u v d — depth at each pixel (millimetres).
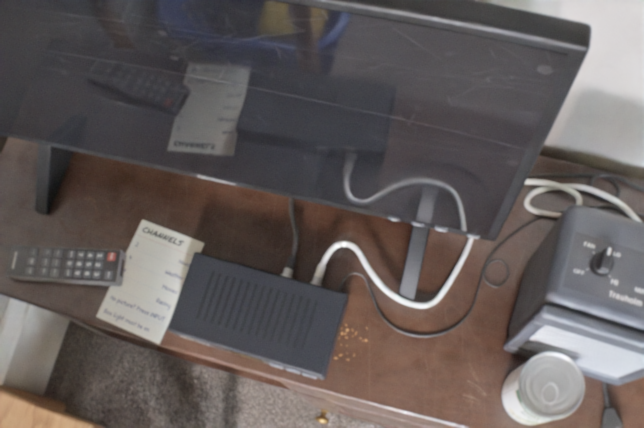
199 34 555
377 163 708
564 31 446
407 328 877
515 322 806
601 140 905
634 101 797
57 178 976
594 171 929
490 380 845
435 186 724
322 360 830
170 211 960
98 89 710
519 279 886
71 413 1432
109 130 818
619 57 729
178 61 608
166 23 551
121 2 535
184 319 861
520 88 507
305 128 674
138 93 695
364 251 917
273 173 813
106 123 798
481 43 468
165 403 1425
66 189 986
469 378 848
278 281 869
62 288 933
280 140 717
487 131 583
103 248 949
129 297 920
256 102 647
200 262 886
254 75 598
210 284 874
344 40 511
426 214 809
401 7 462
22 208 982
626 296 644
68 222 967
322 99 608
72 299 926
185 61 605
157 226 952
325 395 940
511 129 569
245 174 840
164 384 1440
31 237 964
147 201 968
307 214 942
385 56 517
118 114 762
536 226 909
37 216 975
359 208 851
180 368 1449
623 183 920
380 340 874
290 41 531
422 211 803
